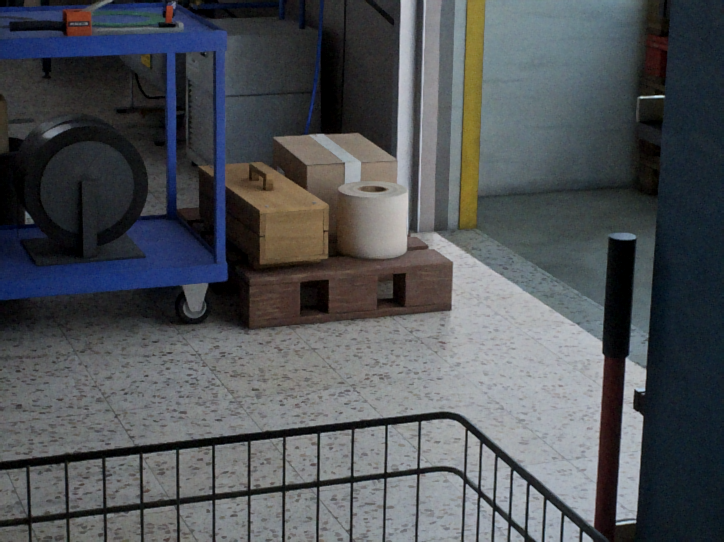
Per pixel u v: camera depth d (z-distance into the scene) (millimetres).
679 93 1921
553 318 5011
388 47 6012
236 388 4413
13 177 4936
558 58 6331
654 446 2036
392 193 5029
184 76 6912
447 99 5784
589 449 4070
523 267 5502
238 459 3972
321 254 4924
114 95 8079
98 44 4547
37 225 4815
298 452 4019
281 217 4848
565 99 6385
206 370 4536
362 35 6241
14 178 4916
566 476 3915
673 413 1989
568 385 4481
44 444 4035
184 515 3677
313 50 6408
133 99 7996
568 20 6305
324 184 5209
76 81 8396
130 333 4810
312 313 4939
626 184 6567
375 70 6147
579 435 4153
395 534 3608
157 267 4818
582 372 4577
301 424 4186
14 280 4637
